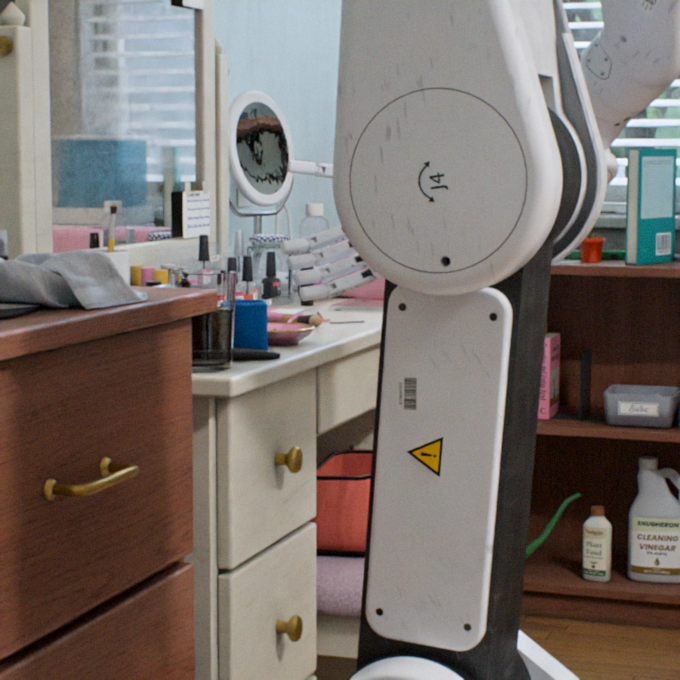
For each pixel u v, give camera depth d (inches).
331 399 78.71
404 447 46.38
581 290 142.29
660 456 141.63
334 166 44.07
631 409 132.21
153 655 58.78
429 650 47.16
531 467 49.08
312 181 127.01
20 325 48.70
